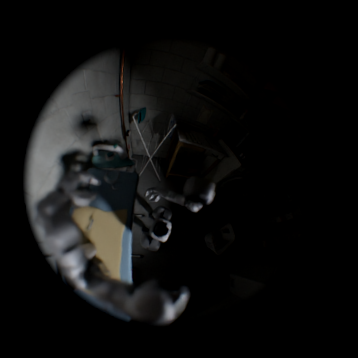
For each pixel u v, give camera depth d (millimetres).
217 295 426
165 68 404
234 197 1812
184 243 968
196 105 831
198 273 709
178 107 874
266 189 1408
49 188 123
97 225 221
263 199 1444
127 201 322
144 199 1189
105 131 527
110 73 206
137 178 400
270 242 745
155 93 685
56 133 115
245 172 910
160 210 507
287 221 572
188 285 575
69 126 174
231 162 964
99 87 218
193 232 1093
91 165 452
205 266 788
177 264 766
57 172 168
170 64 360
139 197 1182
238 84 351
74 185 113
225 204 1571
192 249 934
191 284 587
